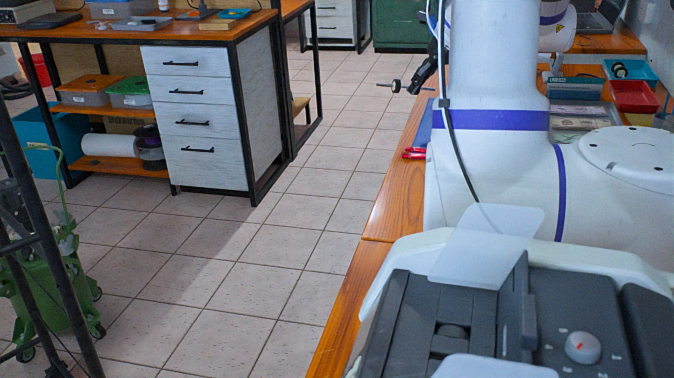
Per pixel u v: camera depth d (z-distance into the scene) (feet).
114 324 6.604
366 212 8.565
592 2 8.407
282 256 7.650
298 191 9.271
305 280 7.155
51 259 3.631
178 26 8.161
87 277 6.714
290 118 10.007
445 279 1.610
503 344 1.306
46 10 9.279
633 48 6.526
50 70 10.663
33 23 8.558
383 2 15.741
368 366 1.317
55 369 5.643
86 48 10.359
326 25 16.571
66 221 6.020
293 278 7.205
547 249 1.541
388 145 10.718
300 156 10.481
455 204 2.303
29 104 13.999
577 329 1.294
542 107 2.288
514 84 2.283
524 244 1.563
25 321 6.054
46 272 5.761
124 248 8.026
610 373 1.176
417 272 1.640
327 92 13.673
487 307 1.496
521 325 1.189
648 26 6.560
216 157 8.640
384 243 3.395
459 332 1.426
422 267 1.625
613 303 1.365
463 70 2.348
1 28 8.662
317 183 9.488
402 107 12.495
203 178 8.912
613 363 1.199
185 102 8.337
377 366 1.316
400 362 1.340
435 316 1.476
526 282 1.369
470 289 1.565
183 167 8.909
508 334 1.305
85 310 6.338
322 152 10.589
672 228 2.181
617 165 2.162
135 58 10.186
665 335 1.305
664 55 5.652
